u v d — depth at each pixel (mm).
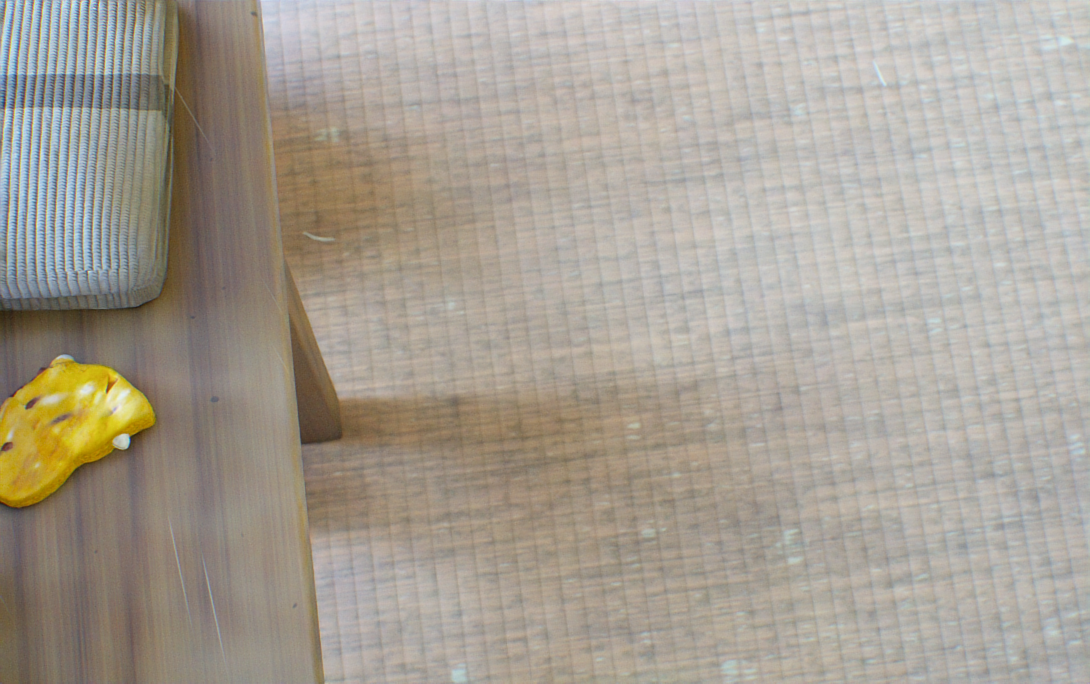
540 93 1658
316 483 1566
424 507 1559
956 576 1536
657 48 1667
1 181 844
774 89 1655
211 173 885
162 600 830
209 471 846
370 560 1548
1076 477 1557
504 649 1526
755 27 1671
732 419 1576
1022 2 1674
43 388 848
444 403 1583
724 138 1643
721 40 1668
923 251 1613
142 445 850
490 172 1638
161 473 846
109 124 854
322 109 1657
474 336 1599
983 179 1629
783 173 1634
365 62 1669
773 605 1533
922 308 1599
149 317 866
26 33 865
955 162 1634
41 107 853
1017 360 1585
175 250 875
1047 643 1520
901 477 1560
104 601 831
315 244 1623
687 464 1566
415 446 1574
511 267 1615
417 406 1583
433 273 1614
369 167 1641
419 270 1615
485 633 1530
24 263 836
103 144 850
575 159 1640
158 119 858
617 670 1520
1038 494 1554
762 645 1524
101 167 846
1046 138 1639
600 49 1668
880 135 1642
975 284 1604
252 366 859
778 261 1612
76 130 850
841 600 1533
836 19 1672
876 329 1595
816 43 1666
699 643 1525
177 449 849
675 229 1621
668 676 1518
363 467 1569
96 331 865
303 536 838
